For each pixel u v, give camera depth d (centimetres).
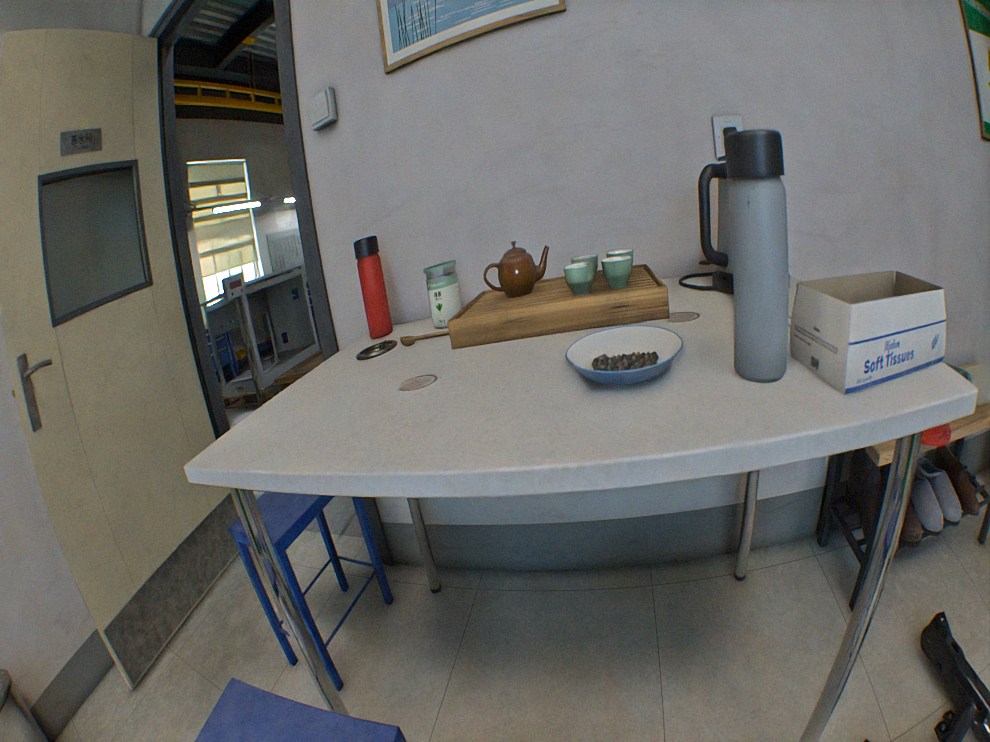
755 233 33.2
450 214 102.2
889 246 71.6
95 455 88.0
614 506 114.4
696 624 93.1
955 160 53.3
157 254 122.9
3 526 48.5
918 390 25.0
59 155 65.4
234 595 134.1
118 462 98.9
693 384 40.8
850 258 77.1
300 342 493.5
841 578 82.2
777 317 34.3
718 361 44.3
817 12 61.3
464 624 113.9
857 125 66.5
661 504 110.6
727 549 109.3
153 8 101.7
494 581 127.6
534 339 68.7
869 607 34.9
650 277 73.4
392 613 121.8
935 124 54.0
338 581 132.6
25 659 44.2
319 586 136.9
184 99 383.5
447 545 134.0
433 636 111.5
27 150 48.8
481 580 129.1
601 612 106.9
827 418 27.9
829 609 76.9
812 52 65.6
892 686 48.5
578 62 83.9
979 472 70.7
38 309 63.3
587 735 76.6
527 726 82.1
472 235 102.5
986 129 40.9
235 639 113.1
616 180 90.1
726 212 66.5
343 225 110.3
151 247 119.3
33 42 36.8
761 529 104.7
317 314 120.4
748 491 92.2
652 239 91.8
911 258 69.4
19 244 51.9
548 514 120.5
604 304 65.3
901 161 63.4
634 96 83.1
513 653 101.7
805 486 97.2
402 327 106.6
